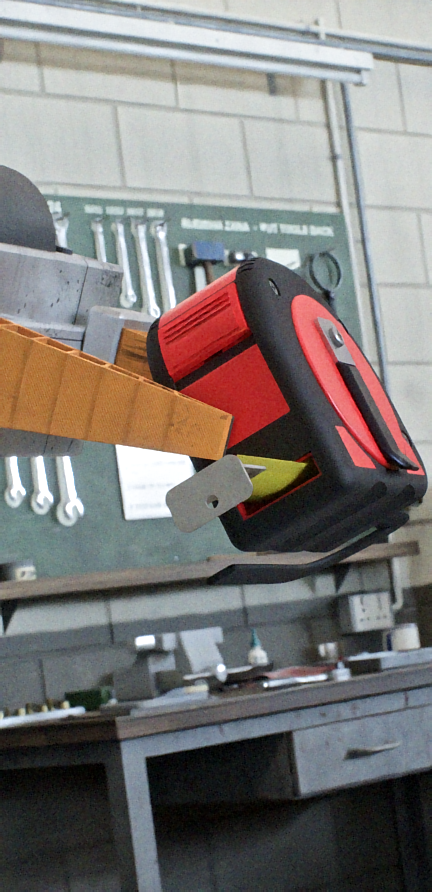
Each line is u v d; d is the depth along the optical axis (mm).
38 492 4197
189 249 4580
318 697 3893
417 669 4090
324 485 490
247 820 4530
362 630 4813
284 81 4981
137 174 4598
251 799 3945
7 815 4089
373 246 5116
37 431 503
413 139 5288
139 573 4250
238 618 4604
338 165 5043
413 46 5314
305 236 4893
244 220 4758
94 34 4385
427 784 4953
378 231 5137
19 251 567
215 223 4690
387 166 5200
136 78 4641
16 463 4190
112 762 3594
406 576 5015
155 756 4138
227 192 4787
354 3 5208
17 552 4157
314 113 5041
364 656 4383
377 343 5021
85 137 4507
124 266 4458
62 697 4228
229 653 4570
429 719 4133
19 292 572
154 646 3638
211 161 4767
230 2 4894
